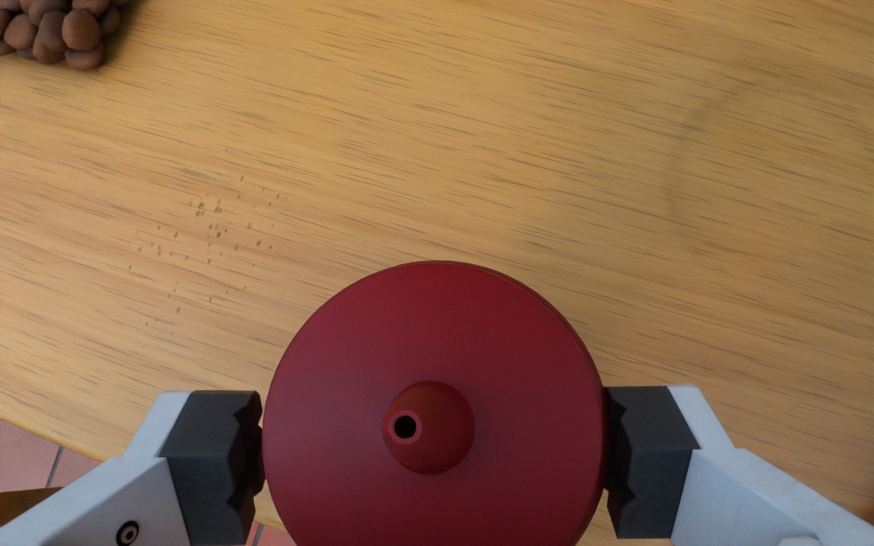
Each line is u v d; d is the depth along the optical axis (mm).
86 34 285
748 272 265
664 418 94
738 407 253
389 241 277
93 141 296
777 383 255
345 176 285
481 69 294
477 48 296
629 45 292
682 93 286
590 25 296
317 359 88
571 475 84
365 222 280
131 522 83
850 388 252
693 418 94
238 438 93
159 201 287
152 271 279
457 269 91
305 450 86
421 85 293
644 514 94
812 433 249
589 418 85
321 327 90
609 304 265
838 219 269
